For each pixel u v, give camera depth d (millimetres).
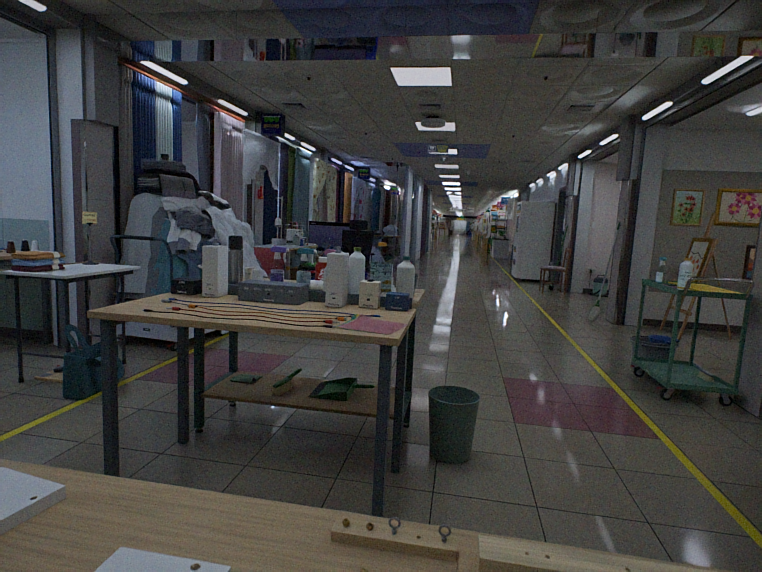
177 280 2236
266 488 2038
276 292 2125
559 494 2102
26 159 3928
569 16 3060
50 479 670
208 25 3479
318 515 618
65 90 3684
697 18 2938
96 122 3819
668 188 5913
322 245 8236
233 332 2832
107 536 559
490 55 3535
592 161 8803
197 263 4110
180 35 3524
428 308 6632
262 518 606
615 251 6237
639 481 2247
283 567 523
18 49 3824
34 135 3889
